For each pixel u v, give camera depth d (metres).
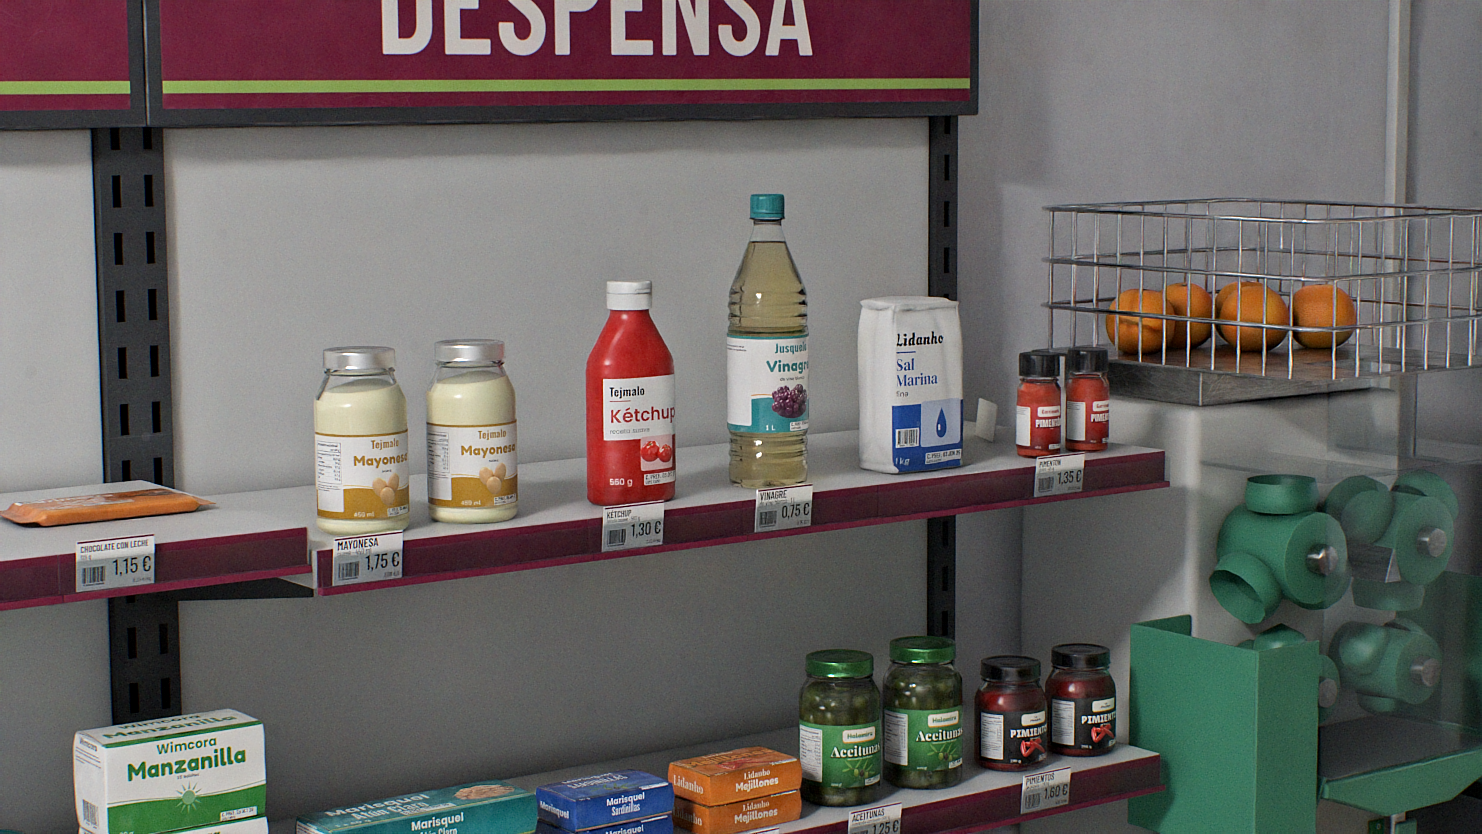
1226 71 3.228
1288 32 3.285
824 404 2.835
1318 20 3.315
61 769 2.367
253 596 2.243
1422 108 3.446
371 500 2.178
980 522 3.066
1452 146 3.489
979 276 3.027
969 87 2.850
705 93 2.648
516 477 2.267
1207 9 3.199
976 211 3.015
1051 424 2.612
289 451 2.468
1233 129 3.245
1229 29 3.224
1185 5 3.176
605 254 2.652
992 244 3.034
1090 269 3.128
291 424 2.466
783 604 2.830
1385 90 3.401
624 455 2.321
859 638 2.896
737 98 2.672
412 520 2.264
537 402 2.622
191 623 2.427
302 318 2.462
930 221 2.896
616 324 2.322
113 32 2.278
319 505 2.194
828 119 2.800
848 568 2.877
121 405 2.393
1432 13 3.439
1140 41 3.139
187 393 2.402
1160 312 2.898
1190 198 3.214
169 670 2.408
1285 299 3.330
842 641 2.883
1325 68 3.331
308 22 2.385
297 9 2.378
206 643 2.438
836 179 2.814
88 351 2.342
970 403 3.038
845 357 2.846
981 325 3.036
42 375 2.320
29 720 2.344
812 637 2.857
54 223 2.312
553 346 2.627
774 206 2.414
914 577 2.934
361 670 2.536
